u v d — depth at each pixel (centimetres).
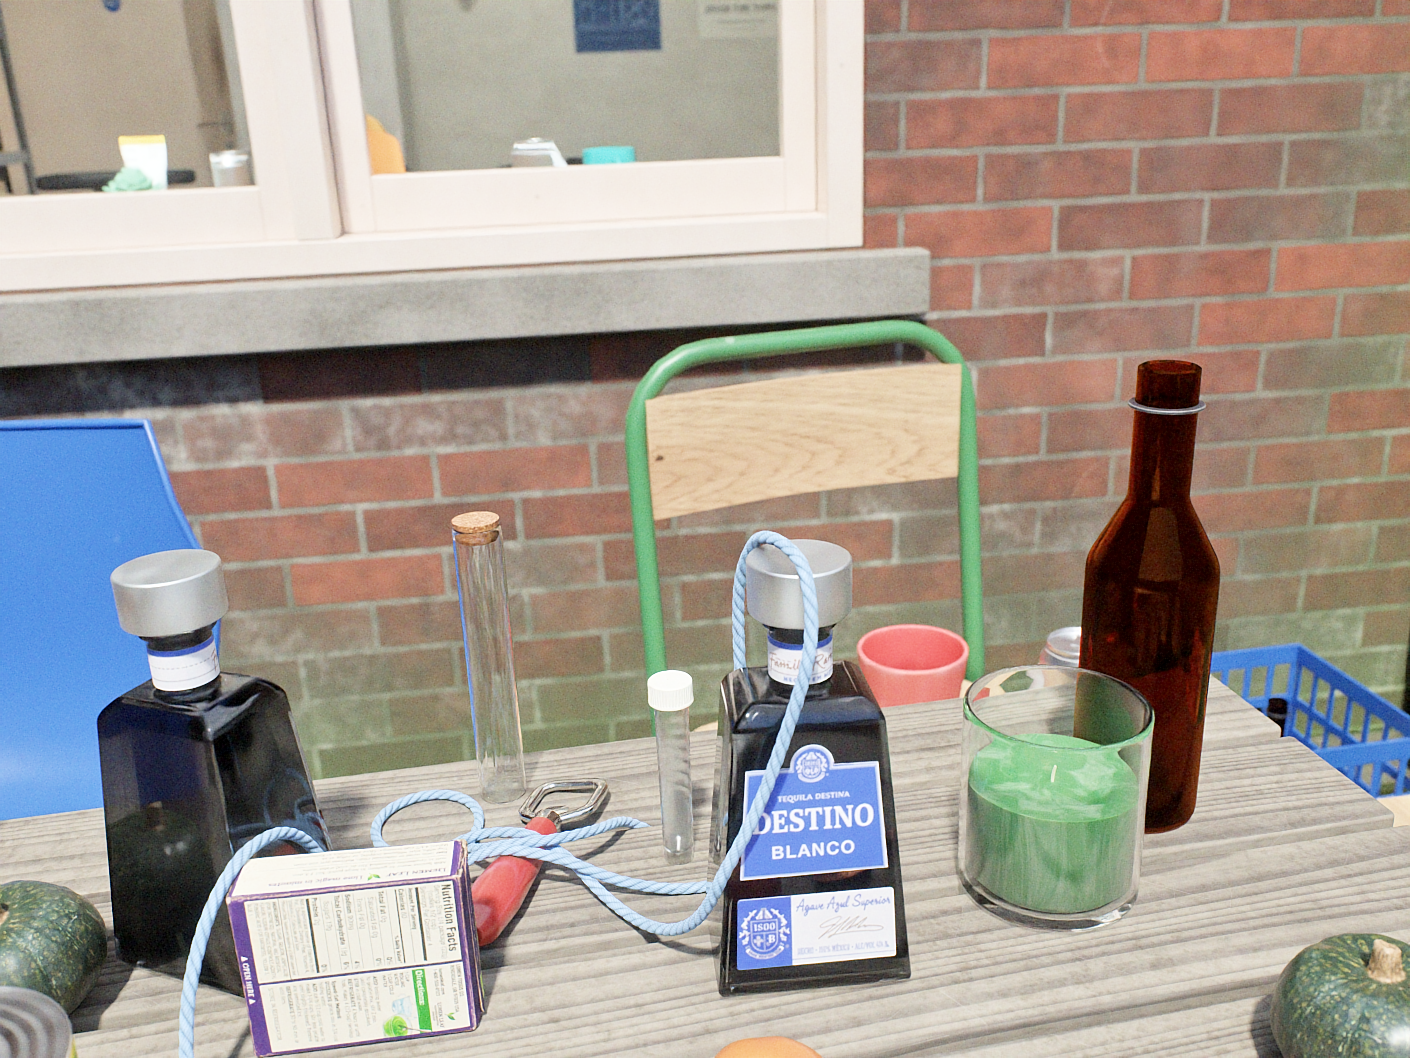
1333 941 45.4
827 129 170.4
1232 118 174.7
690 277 167.5
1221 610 200.4
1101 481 190.3
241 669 182.8
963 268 176.9
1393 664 207.9
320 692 185.5
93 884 59.3
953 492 187.8
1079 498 190.8
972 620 134.5
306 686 184.9
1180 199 177.6
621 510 182.2
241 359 168.5
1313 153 177.8
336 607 181.5
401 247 168.3
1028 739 58.0
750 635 191.3
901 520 188.3
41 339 159.7
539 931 54.7
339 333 164.1
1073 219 176.6
